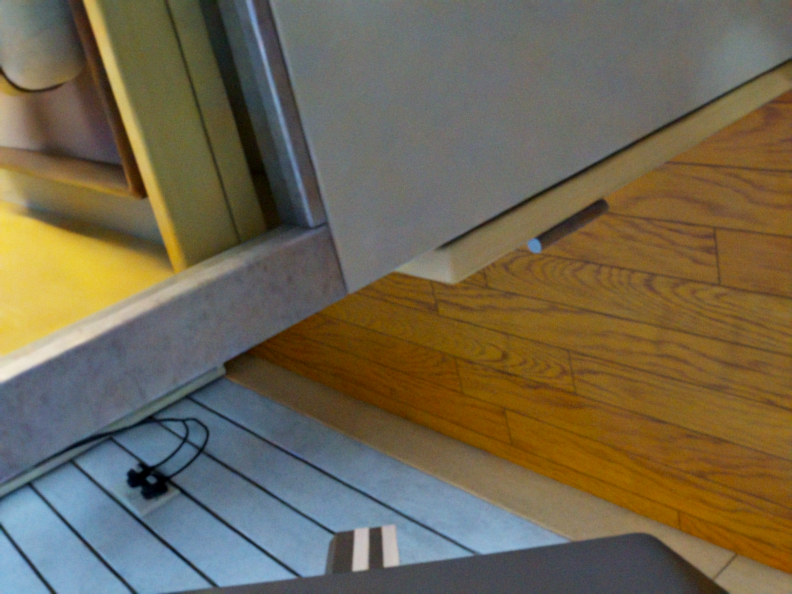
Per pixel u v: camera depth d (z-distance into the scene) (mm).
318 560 1435
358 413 1827
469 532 1415
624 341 1225
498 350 1450
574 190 413
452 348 1546
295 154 312
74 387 274
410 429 1726
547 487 1464
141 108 302
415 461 1623
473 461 1581
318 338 1907
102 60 313
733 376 1105
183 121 313
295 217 327
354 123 326
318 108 315
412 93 340
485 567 133
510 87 373
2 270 418
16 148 483
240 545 1518
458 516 1459
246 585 136
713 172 1004
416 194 350
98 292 353
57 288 370
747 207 989
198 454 1785
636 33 421
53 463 1901
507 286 1365
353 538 192
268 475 1701
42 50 323
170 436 1930
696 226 1053
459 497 1505
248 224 336
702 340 1119
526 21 373
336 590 131
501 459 1567
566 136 400
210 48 315
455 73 353
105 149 378
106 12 289
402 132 340
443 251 369
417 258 384
